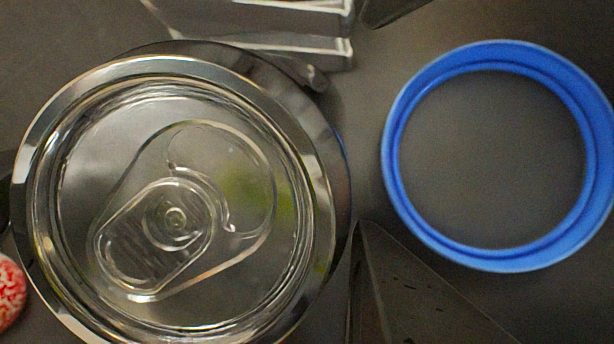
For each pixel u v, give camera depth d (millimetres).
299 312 92
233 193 93
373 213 428
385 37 441
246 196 93
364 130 435
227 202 93
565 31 425
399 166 427
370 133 434
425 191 422
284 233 93
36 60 475
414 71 435
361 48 442
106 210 95
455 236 417
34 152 89
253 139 90
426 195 421
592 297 403
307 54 370
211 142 91
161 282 96
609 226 407
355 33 444
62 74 470
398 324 82
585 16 424
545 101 418
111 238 95
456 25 435
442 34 435
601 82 418
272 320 93
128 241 96
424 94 425
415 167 424
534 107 418
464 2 436
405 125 429
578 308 404
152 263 96
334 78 442
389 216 426
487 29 432
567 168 411
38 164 90
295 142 85
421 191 422
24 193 91
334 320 424
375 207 428
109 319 98
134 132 91
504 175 414
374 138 434
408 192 424
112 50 467
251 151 91
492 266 394
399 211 392
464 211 416
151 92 92
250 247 95
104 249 96
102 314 98
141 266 97
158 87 90
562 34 425
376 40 441
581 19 424
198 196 92
